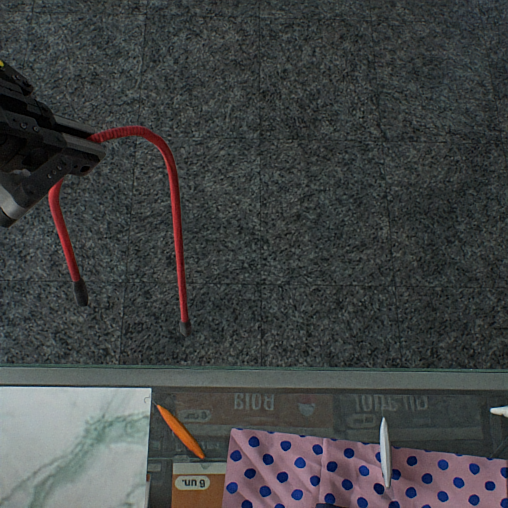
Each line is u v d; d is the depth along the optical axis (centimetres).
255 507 92.3
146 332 200.8
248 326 202.5
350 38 246.6
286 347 200.3
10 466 93.3
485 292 209.1
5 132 46.8
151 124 229.5
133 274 207.9
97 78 236.2
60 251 210.2
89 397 97.3
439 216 219.0
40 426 95.5
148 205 217.4
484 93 238.8
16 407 96.4
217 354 198.8
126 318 202.3
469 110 235.7
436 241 215.5
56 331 200.1
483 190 223.3
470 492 93.9
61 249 210.4
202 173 222.6
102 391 97.7
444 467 95.1
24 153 49.3
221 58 241.3
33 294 204.4
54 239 211.7
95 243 211.6
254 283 208.0
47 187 46.8
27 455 93.9
